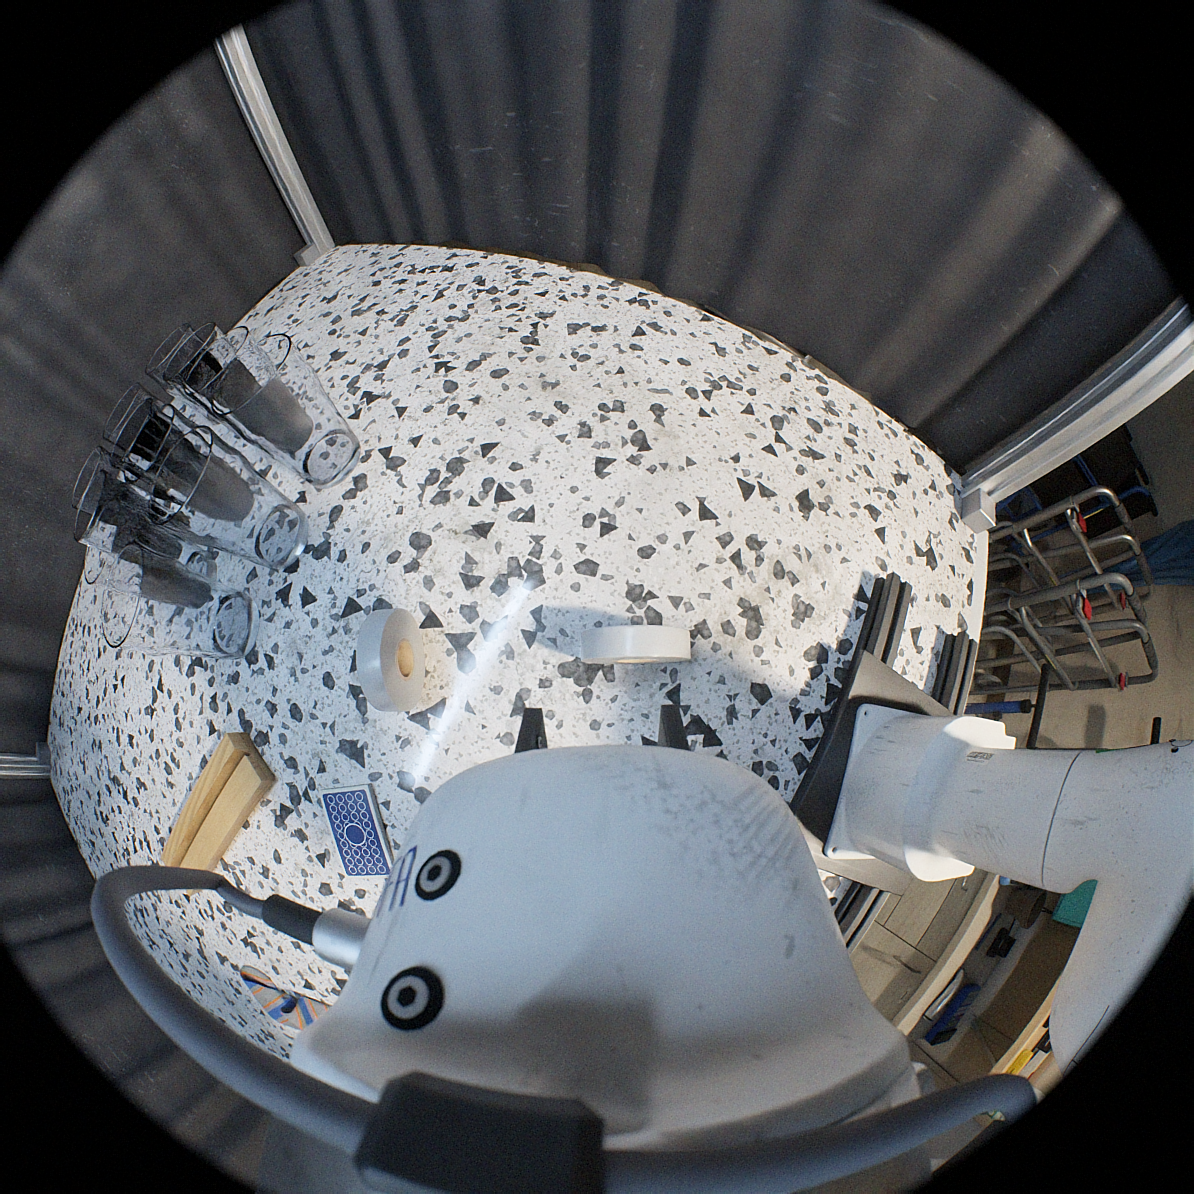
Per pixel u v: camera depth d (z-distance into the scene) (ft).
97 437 0.904
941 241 0.492
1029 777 0.336
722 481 1.109
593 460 1.121
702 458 1.126
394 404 1.185
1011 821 0.328
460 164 0.947
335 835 0.850
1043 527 3.022
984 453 1.024
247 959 0.714
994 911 1.310
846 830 0.754
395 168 1.003
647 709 0.966
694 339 1.253
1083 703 1.772
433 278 1.375
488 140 0.815
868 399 4.406
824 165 0.513
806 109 0.351
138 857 0.755
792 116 0.400
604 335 1.251
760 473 1.118
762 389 1.201
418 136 0.807
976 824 0.405
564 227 1.192
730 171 0.698
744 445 1.141
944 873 0.510
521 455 1.126
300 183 0.989
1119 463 1.172
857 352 1.087
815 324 1.113
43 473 0.595
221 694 0.955
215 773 0.804
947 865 0.515
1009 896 1.321
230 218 0.871
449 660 0.992
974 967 1.174
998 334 0.593
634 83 0.459
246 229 1.025
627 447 1.132
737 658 0.993
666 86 0.454
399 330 1.284
